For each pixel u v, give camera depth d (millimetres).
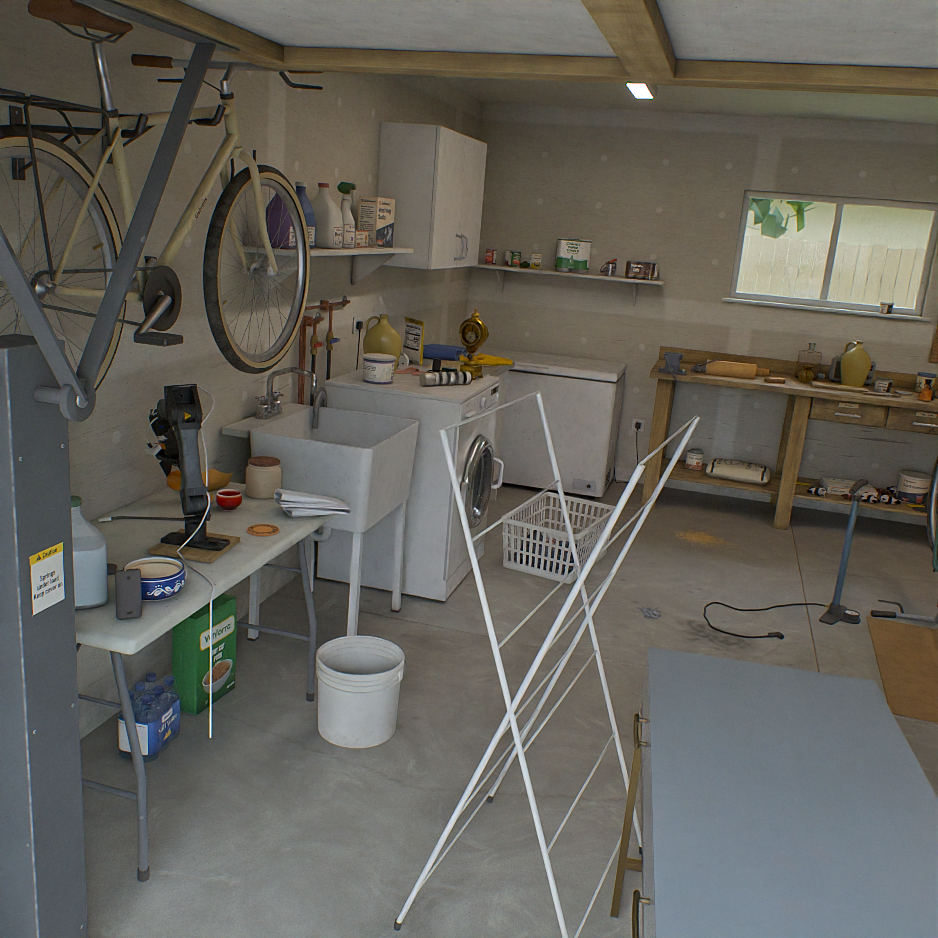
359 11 1640
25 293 1461
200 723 3114
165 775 2820
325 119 4003
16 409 1605
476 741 3141
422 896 2405
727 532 5606
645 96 4974
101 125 2637
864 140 5659
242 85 3323
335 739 3049
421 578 4233
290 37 1949
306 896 2372
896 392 5621
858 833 1570
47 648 1776
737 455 6318
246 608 3961
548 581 4606
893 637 4257
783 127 5768
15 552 1658
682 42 1681
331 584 4354
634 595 4516
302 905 2340
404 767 2960
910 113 5184
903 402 5334
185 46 2963
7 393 1582
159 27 1710
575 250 6130
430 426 4046
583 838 2685
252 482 3142
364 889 2413
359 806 2748
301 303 3273
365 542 4272
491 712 3334
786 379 5825
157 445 2896
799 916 1364
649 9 1325
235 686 3370
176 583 2307
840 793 1682
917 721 3516
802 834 1556
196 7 1718
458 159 4857
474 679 3564
